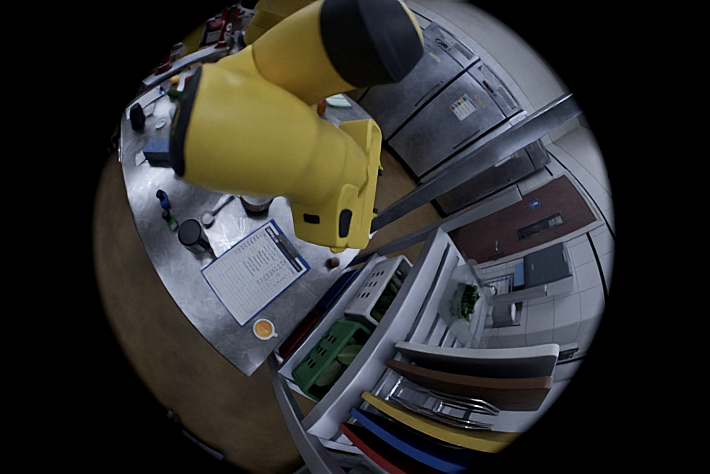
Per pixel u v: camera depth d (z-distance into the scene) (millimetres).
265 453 590
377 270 735
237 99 58
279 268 570
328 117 856
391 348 319
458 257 551
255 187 103
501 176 1707
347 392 247
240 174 85
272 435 750
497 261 1230
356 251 744
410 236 640
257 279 522
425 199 526
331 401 235
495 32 678
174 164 63
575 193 688
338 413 221
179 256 402
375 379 280
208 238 474
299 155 105
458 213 482
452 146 1910
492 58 1106
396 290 703
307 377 405
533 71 765
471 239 1796
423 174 2638
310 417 217
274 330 459
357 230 259
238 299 470
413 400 298
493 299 564
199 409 551
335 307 637
